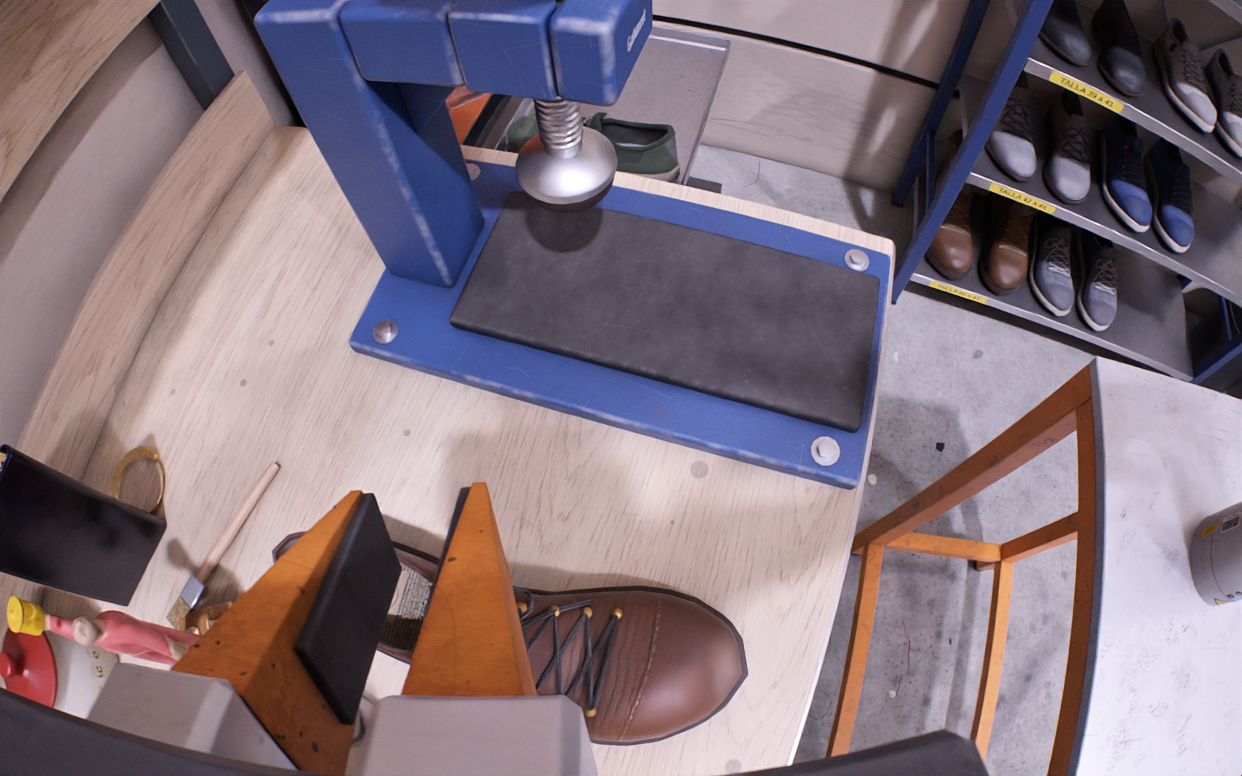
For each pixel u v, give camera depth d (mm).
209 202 570
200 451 477
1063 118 1037
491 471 462
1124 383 482
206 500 460
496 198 539
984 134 965
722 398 457
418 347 485
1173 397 472
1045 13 698
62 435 437
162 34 453
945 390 1421
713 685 363
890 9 1146
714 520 441
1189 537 415
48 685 310
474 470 463
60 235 432
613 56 255
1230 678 350
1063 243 1297
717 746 378
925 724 1121
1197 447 449
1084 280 1343
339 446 475
